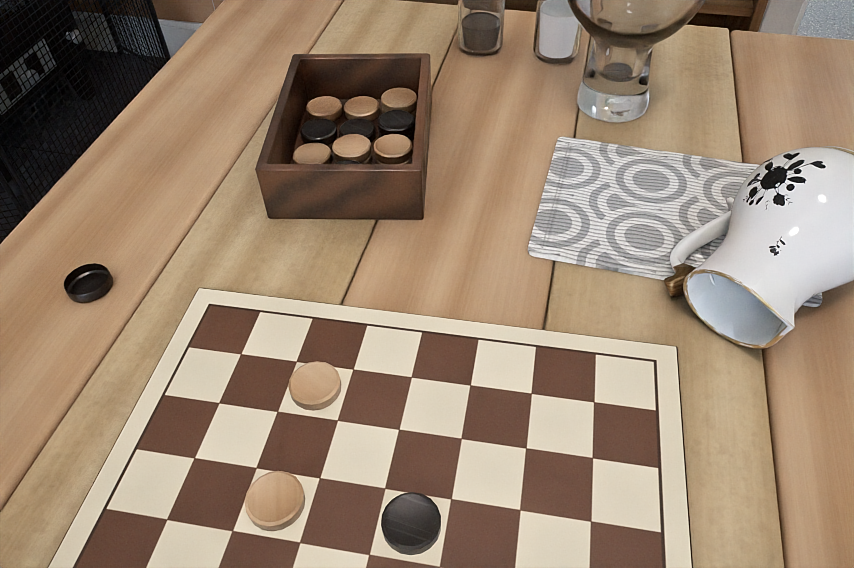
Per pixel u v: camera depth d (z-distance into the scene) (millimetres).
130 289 456
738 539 335
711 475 357
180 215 504
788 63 619
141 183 530
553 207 495
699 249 463
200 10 1954
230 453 369
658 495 346
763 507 345
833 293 437
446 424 377
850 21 2139
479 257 467
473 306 438
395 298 444
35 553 339
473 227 487
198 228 494
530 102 589
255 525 340
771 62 621
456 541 334
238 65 642
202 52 660
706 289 419
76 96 1963
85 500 353
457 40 662
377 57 559
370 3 717
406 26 683
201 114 590
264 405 388
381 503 348
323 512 345
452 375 398
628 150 536
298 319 429
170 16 1992
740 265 376
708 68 617
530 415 379
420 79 534
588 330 423
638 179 513
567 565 325
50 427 388
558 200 499
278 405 388
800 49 634
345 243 480
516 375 397
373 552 331
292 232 488
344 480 356
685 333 419
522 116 575
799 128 554
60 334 432
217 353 413
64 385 406
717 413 382
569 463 359
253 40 672
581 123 566
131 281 461
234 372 404
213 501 351
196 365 408
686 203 494
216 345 417
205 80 626
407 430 375
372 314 430
